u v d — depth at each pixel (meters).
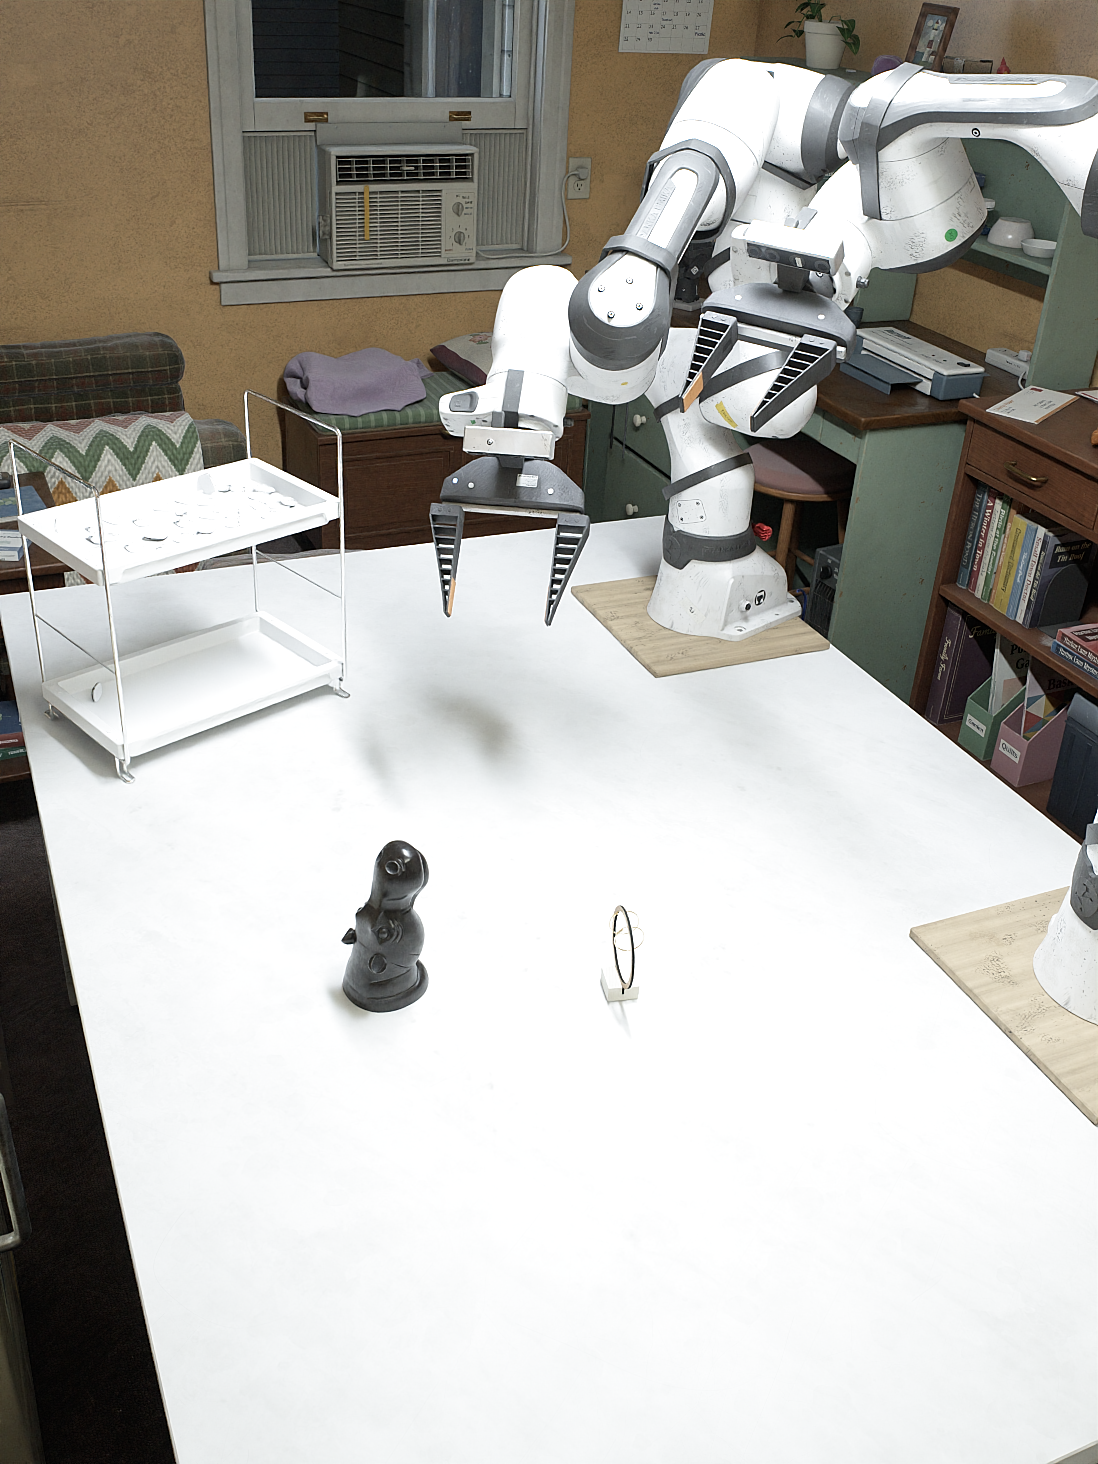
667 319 1.388
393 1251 1.033
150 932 1.332
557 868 1.455
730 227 1.709
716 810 1.564
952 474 2.955
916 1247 1.060
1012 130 1.164
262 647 1.784
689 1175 1.110
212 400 3.793
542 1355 0.964
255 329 3.746
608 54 3.772
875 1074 1.218
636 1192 1.093
